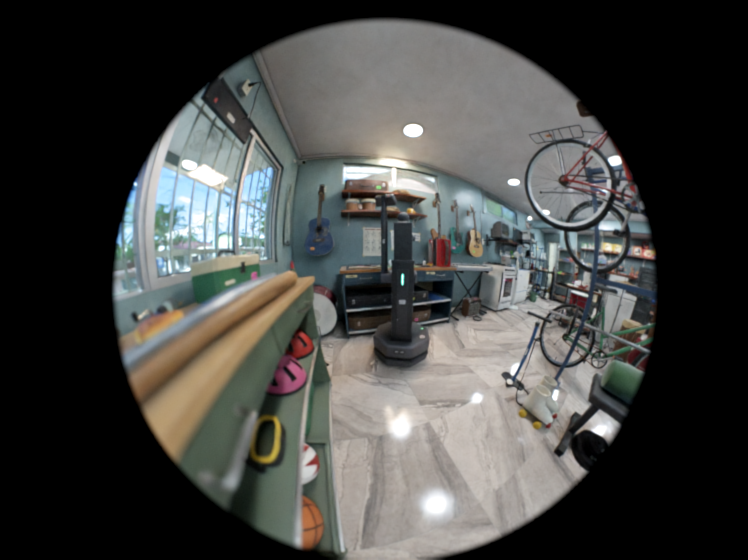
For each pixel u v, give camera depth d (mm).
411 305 1145
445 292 2082
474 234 2235
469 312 2143
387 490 258
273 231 1217
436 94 487
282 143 810
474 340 1537
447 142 1205
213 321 123
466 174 1951
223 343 132
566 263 2118
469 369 1091
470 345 1452
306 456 283
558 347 930
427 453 451
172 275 178
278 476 108
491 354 1225
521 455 236
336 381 1034
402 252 1078
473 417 620
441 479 284
